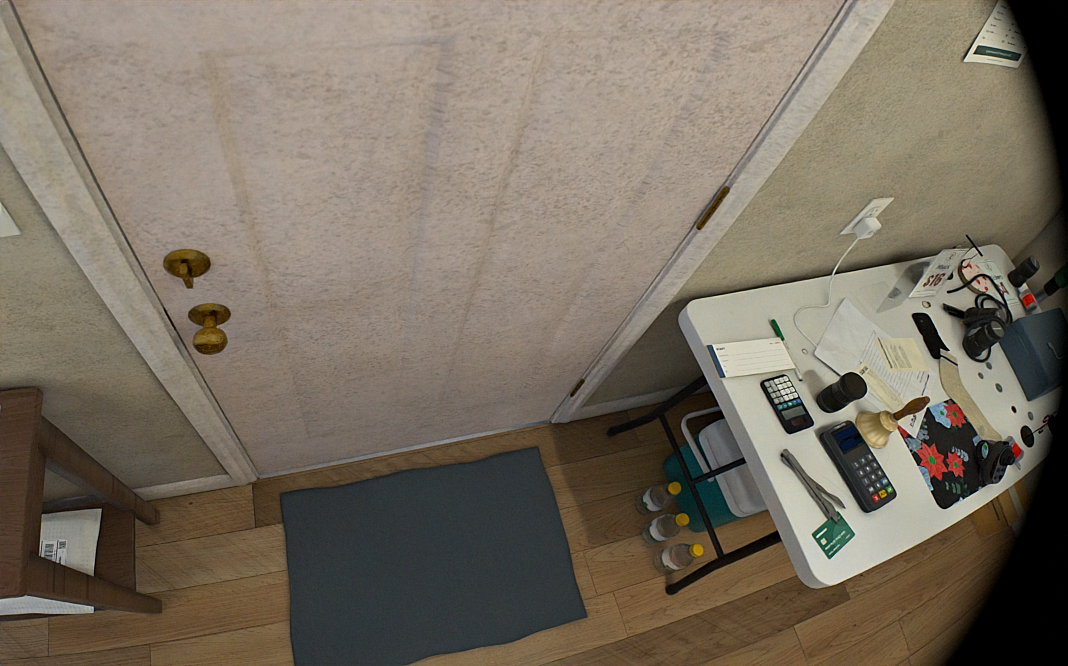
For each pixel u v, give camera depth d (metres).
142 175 0.631
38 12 0.451
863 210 1.093
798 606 1.534
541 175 0.792
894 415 1.006
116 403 1.065
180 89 0.553
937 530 0.952
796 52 0.691
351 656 1.385
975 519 1.691
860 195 1.045
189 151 0.620
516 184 0.802
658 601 1.527
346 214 0.769
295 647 1.384
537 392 1.557
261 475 1.632
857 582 1.578
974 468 1.029
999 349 1.219
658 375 1.676
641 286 1.154
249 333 0.965
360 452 1.649
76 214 0.639
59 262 0.711
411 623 1.444
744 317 1.200
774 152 0.841
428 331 1.108
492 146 0.721
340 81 0.592
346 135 0.654
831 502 0.977
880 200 1.072
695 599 1.535
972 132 0.944
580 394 1.623
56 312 0.794
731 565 1.595
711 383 1.139
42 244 0.677
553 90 0.670
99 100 0.539
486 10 0.558
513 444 1.758
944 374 1.158
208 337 0.841
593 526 1.635
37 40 0.471
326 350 1.081
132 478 1.426
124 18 0.478
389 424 1.507
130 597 1.207
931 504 0.983
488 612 1.472
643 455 1.773
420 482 1.656
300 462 1.605
